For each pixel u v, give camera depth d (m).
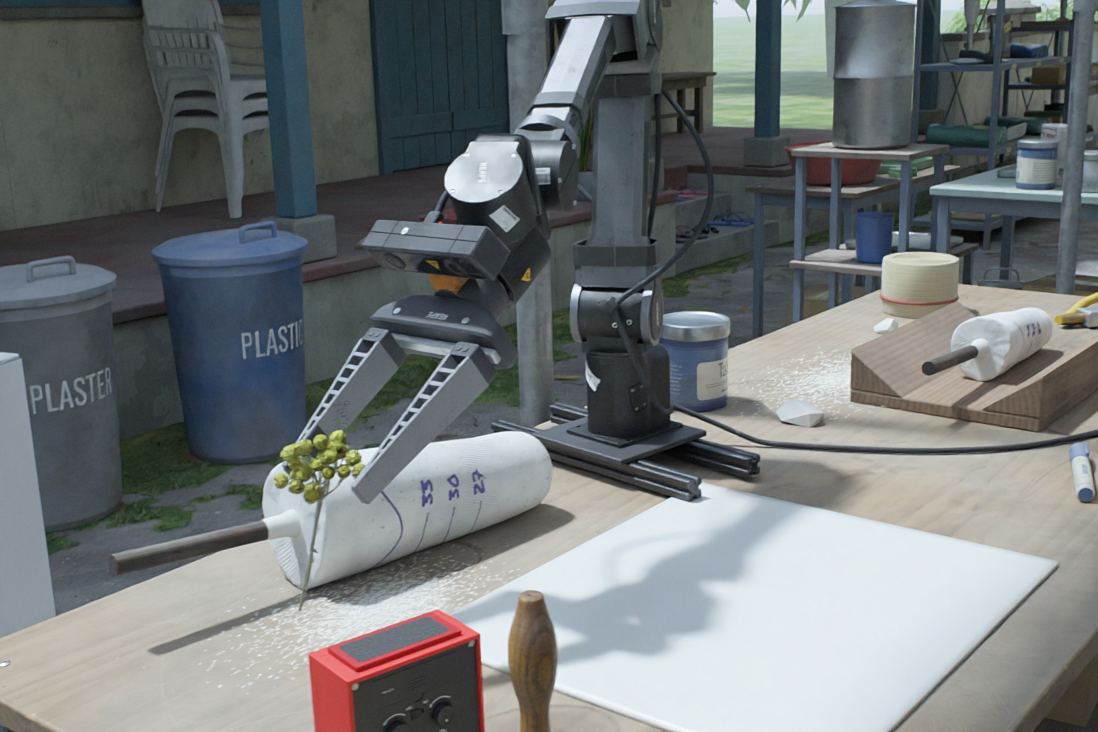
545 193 1.026
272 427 3.947
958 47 8.996
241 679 0.924
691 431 1.345
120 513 3.556
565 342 5.327
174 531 3.436
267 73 4.692
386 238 0.973
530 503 1.189
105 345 3.466
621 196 1.285
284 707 0.884
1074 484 1.227
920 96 9.053
